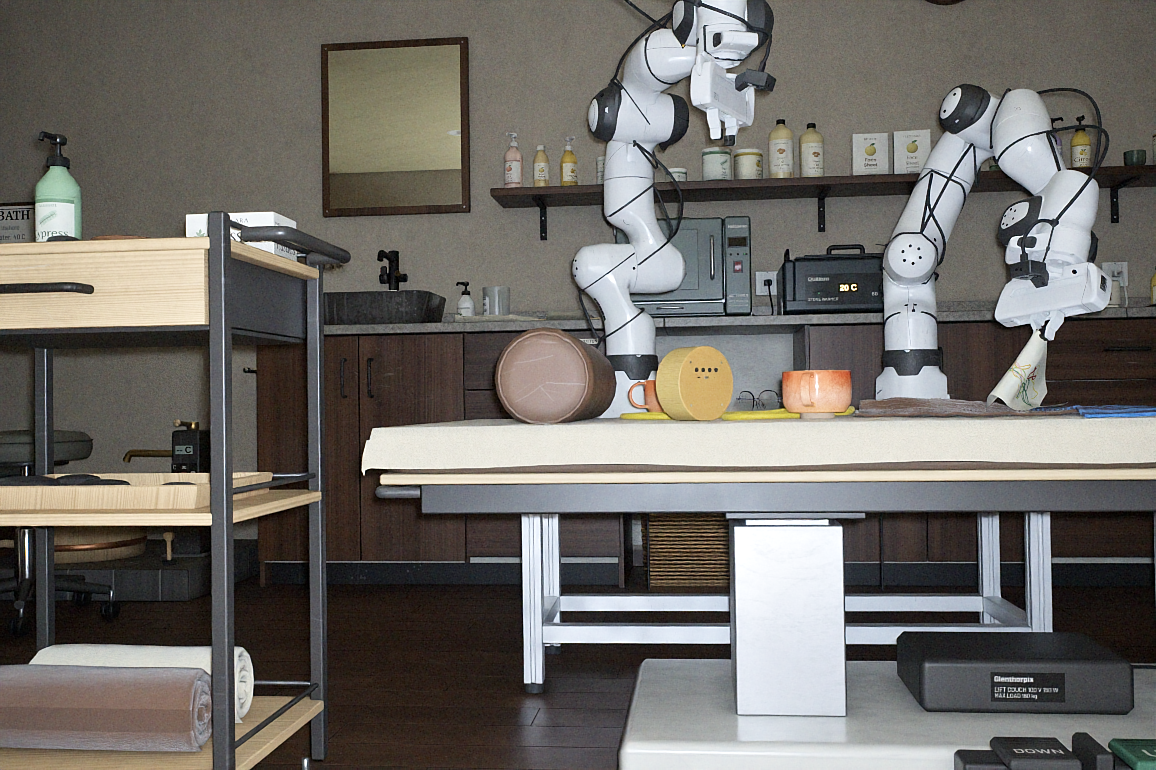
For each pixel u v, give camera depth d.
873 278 3.539
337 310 3.722
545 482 1.543
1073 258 1.876
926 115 3.930
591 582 3.621
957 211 2.365
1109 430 1.451
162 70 4.239
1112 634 2.754
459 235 4.104
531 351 1.592
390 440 1.554
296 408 3.656
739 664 1.725
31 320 1.342
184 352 4.212
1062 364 3.398
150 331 1.351
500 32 4.100
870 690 1.861
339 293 3.712
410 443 1.551
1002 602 2.458
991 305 3.882
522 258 4.078
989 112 2.224
